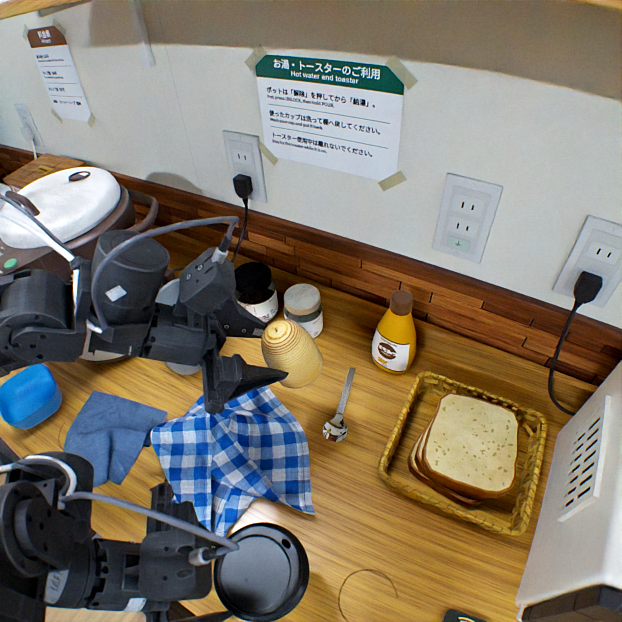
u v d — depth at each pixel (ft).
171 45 1.820
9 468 0.893
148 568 0.848
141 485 1.741
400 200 1.778
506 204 1.524
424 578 1.424
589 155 1.235
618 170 1.209
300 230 2.176
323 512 1.631
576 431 1.418
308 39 1.483
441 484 1.593
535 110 1.241
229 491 1.668
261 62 1.648
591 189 1.303
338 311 2.357
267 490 1.601
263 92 1.749
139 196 2.112
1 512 0.644
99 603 0.860
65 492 0.897
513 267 1.691
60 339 1.033
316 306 2.097
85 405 2.039
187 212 2.666
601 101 1.105
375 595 1.397
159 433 1.787
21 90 2.761
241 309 1.512
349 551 1.517
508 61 1.184
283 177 2.046
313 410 1.968
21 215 1.661
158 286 1.132
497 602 1.333
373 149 1.666
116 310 1.085
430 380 1.927
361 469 1.750
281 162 1.985
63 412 2.020
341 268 2.240
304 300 2.101
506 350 1.986
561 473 1.440
